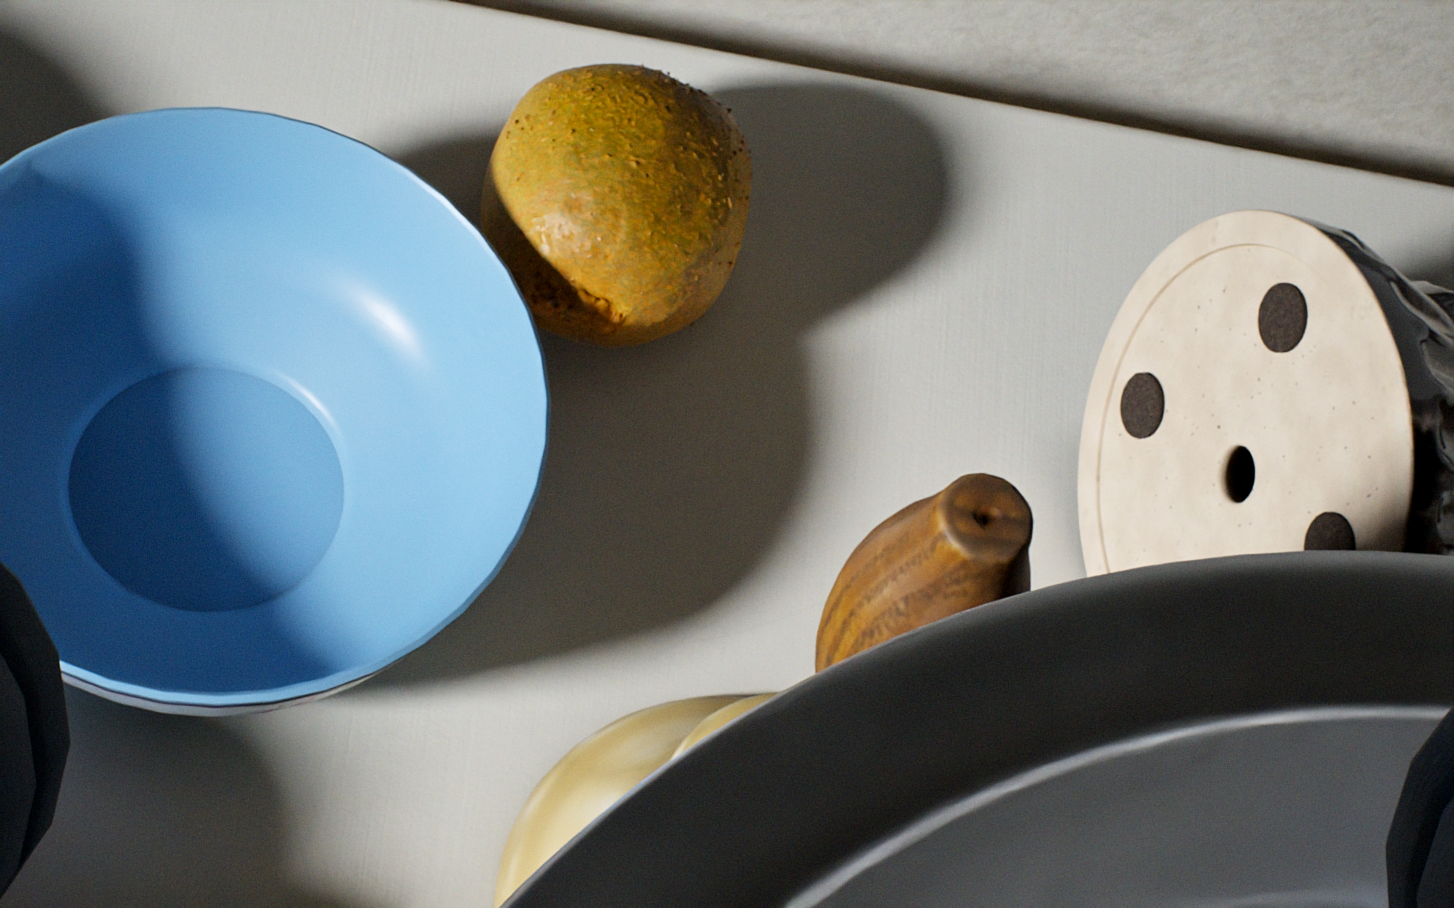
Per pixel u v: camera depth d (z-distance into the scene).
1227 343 0.546
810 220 0.602
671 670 0.554
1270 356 0.536
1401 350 0.508
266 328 0.559
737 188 0.561
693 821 0.230
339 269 0.559
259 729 0.534
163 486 0.546
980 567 0.396
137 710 0.531
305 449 0.555
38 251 0.543
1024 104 0.672
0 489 0.533
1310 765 0.249
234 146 0.545
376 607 0.536
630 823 0.230
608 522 0.565
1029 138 0.621
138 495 0.544
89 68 0.585
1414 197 0.634
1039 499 0.585
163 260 0.555
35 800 0.098
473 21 0.607
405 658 0.545
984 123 0.621
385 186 0.545
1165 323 0.562
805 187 0.605
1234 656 0.244
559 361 0.577
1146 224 0.618
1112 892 0.250
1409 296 0.523
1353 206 0.630
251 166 0.548
